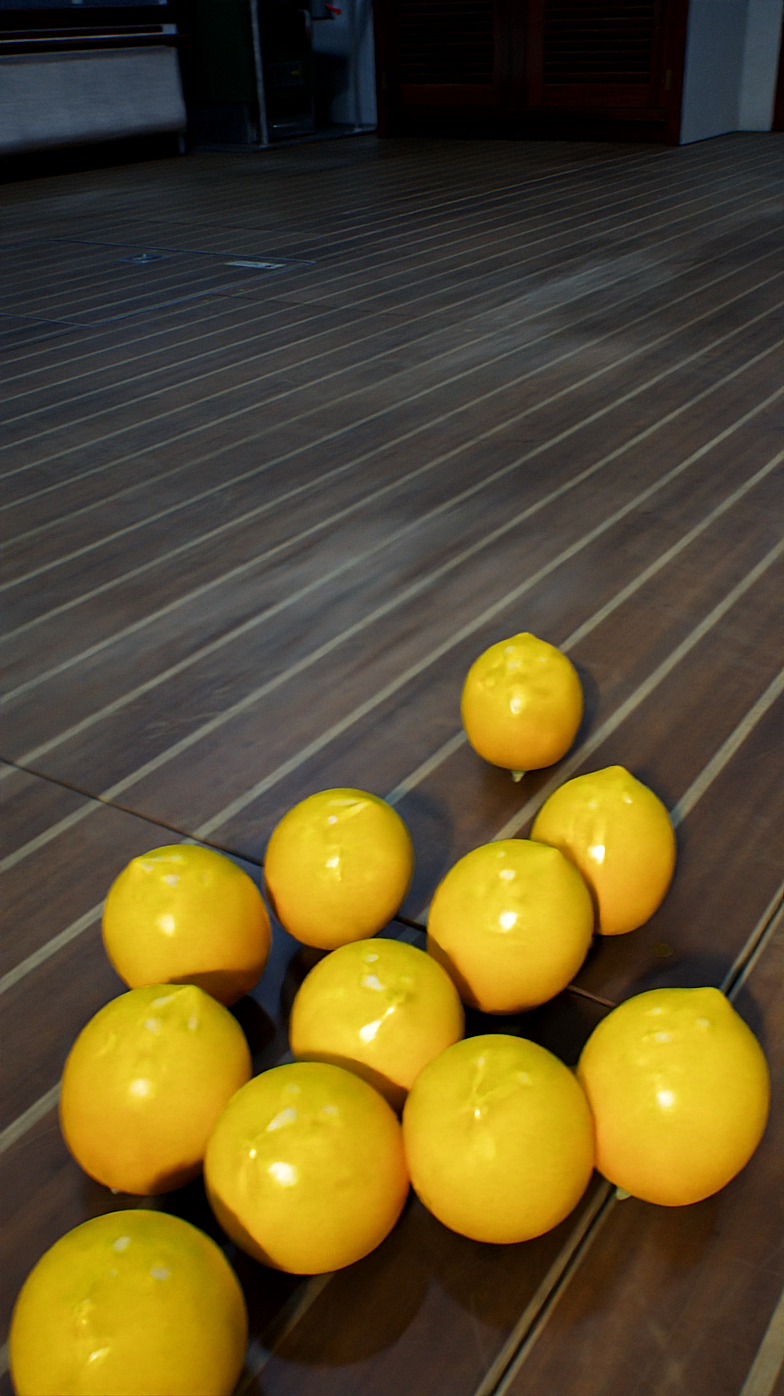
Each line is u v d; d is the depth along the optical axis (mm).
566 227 2182
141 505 1009
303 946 526
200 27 3567
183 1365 307
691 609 803
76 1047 405
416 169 3042
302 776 643
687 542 902
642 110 3328
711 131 3484
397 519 962
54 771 656
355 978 413
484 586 846
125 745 677
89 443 1162
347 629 794
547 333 1487
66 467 1102
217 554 912
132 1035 393
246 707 709
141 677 746
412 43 3621
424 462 1081
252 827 605
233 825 607
